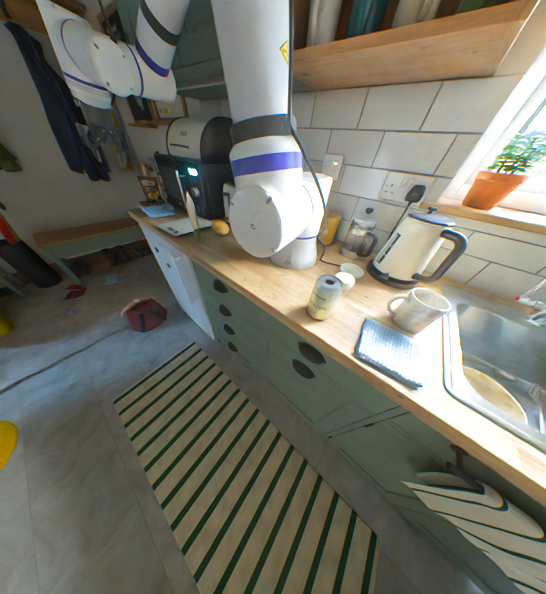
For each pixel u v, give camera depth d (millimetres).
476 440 268
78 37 394
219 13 223
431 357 376
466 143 465
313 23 393
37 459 802
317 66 436
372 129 569
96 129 571
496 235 515
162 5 380
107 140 607
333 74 472
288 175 311
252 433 930
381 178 616
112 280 1790
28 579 590
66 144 1394
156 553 645
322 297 375
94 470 789
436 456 393
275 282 540
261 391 1095
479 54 327
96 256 1962
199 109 990
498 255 529
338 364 459
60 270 1791
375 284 573
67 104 1324
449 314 483
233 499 753
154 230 802
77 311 1451
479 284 590
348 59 389
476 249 553
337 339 393
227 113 880
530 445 268
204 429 927
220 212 897
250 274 563
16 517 681
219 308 824
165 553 646
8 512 688
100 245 1701
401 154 554
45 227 1591
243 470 822
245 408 1015
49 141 1396
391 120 531
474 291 585
